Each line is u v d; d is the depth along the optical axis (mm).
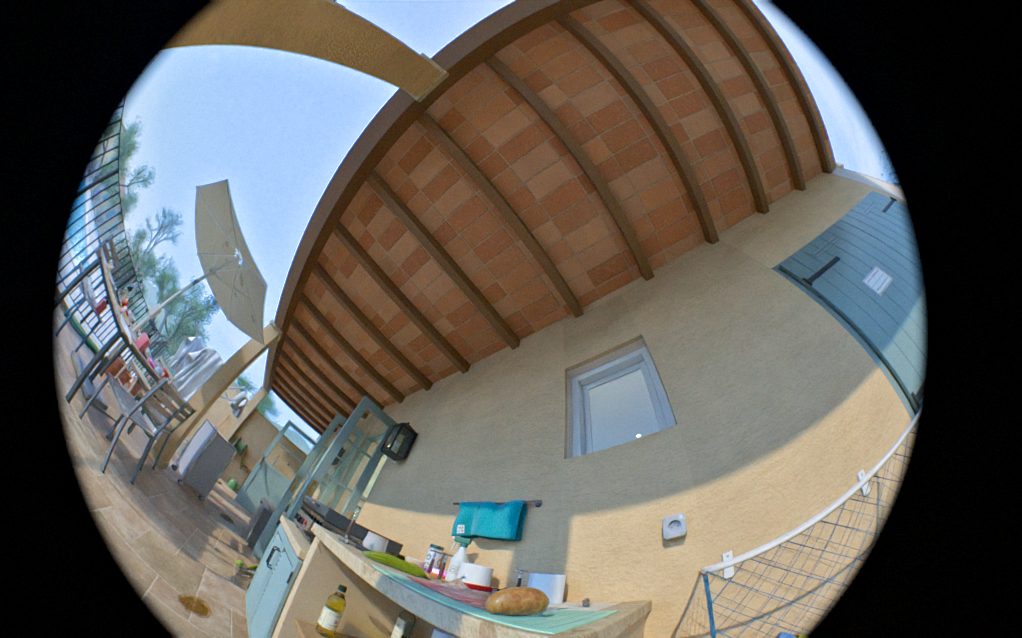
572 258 1621
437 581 500
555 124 1058
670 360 933
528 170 1341
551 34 705
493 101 1096
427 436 1887
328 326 2536
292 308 2328
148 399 418
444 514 1099
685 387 785
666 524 454
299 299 2331
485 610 229
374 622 457
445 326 2213
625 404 1125
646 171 1141
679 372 854
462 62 792
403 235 1784
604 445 1035
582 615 222
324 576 475
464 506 988
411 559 703
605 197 1250
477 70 964
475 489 1132
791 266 559
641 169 1145
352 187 1399
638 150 1077
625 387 1204
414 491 1408
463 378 2299
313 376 3461
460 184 1478
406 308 2070
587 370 1408
